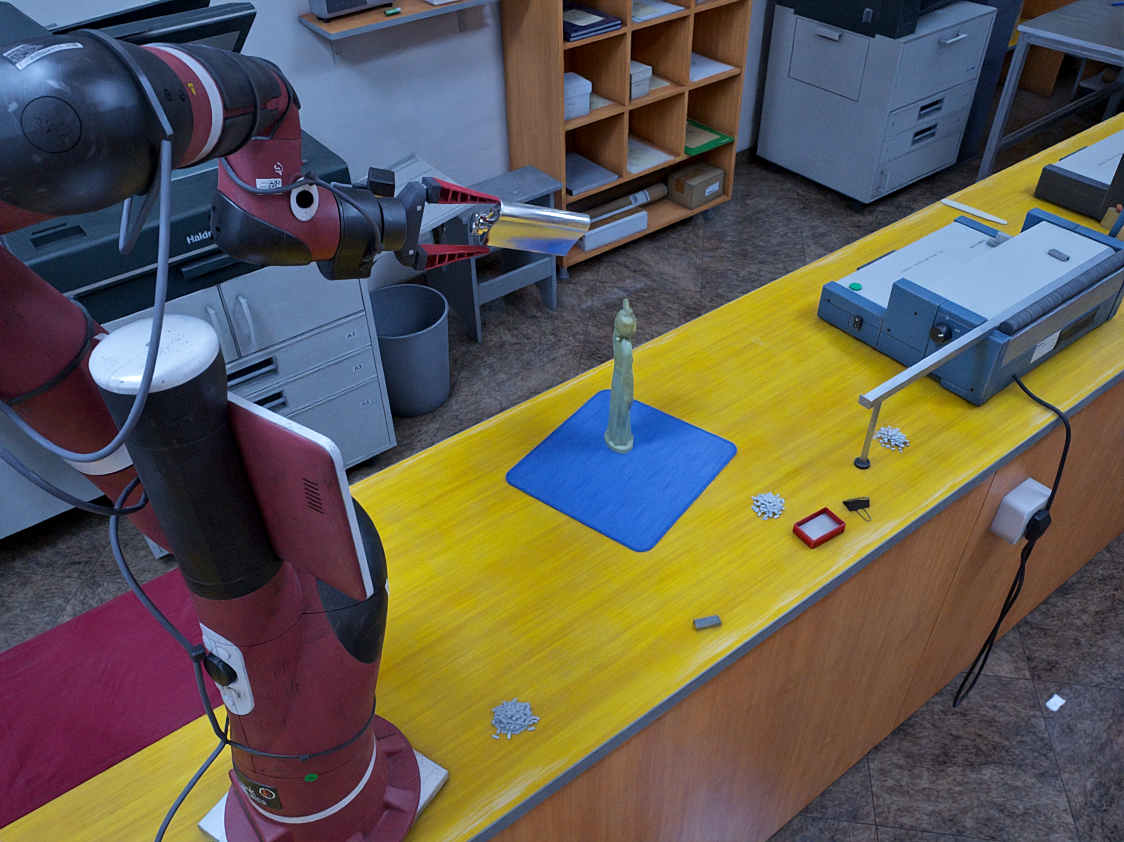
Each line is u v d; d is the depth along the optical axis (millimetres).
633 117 3625
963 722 2042
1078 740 2001
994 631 1727
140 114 563
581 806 1136
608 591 1220
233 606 716
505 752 1046
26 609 2362
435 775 1010
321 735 822
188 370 584
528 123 3210
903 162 3767
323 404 2454
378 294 2887
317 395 2426
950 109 3775
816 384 1545
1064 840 1837
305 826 895
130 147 561
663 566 1250
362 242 1040
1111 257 1548
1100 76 4689
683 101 3358
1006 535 1576
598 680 1116
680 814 1384
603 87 3247
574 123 3095
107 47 566
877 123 3565
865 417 1476
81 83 535
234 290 2122
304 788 855
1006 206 2003
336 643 792
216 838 964
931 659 1834
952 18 3526
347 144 2990
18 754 1061
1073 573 2258
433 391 2877
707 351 1626
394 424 2887
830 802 1911
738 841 1663
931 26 3462
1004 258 1572
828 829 1867
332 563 676
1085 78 4663
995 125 3755
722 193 3785
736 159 4195
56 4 2308
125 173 570
